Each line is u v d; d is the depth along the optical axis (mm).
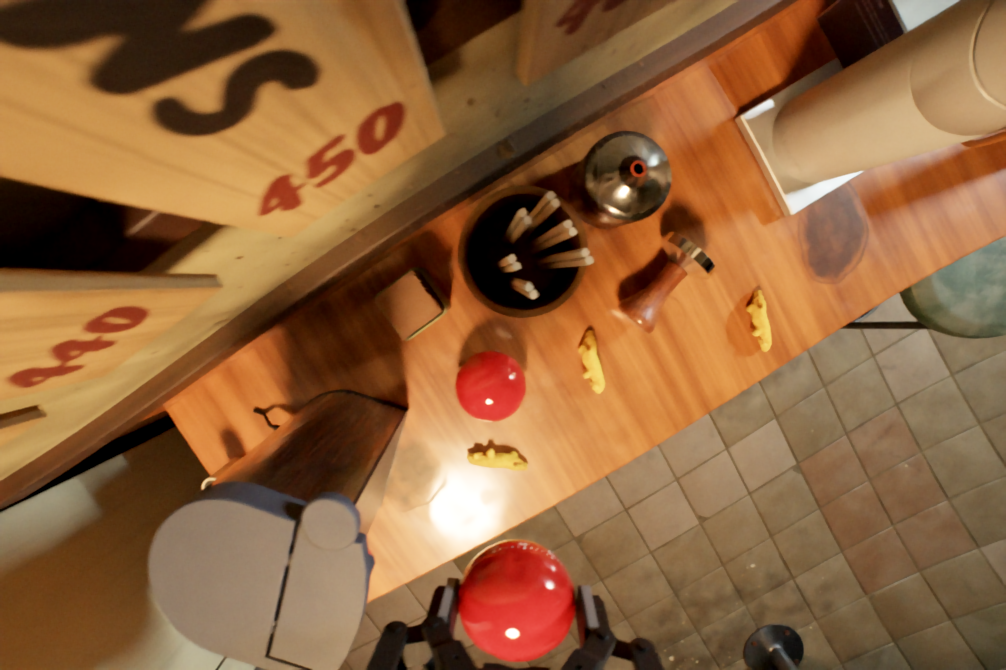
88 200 121
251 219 128
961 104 264
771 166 424
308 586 246
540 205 247
